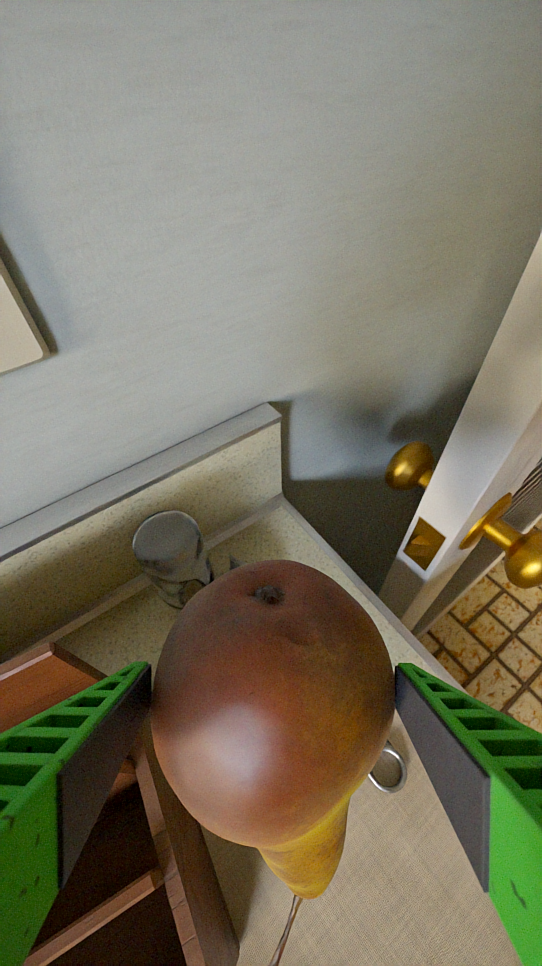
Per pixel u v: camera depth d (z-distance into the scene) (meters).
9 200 0.141
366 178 0.224
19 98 0.127
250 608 0.094
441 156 0.245
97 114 0.140
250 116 0.170
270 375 0.280
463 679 1.067
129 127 0.148
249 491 0.321
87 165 0.148
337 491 0.474
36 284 0.163
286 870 0.112
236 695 0.079
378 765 0.224
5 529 0.224
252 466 0.302
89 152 0.146
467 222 0.301
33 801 0.055
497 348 0.187
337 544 0.597
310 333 0.277
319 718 0.079
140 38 0.134
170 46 0.140
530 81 0.249
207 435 0.270
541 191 0.332
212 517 0.313
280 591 0.101
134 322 0.198
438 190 0.262
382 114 0.205
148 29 0.134
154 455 0.259
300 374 0.298
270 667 0.081
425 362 0.401
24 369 0.181
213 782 0.079
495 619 1.171
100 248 0.168
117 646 0.276
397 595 0.391
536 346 0.173
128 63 0.137
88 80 0.134
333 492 0.469
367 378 0.356
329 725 0.080
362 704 0.085
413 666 0.104
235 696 0.079
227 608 0.096
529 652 1.105
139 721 0.097
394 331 0.335
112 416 0.225
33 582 0.242
